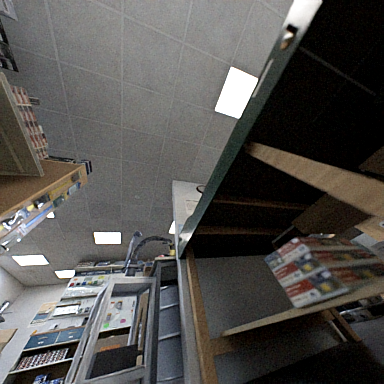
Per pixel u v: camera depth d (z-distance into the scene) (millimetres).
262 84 489
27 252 3194
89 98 1589
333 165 877
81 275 3545
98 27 1270
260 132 642
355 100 602
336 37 463
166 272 1449
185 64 1541
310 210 945
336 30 452
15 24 1184
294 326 851
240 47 1527
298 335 888
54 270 3918
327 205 859
